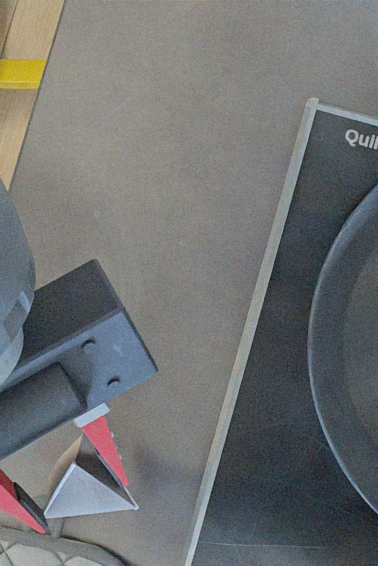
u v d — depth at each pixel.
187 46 0.505
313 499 0.485
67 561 0.477
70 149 0.502
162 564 0.487
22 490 0.429
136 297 0.496
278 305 0.491
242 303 0.496
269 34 0.506
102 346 0.359
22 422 0.350
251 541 0.483
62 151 0.502
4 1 1.427
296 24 0.506
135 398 0.493
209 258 0.498
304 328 0.490
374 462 0.470
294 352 0.489
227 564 0.482
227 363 0.494
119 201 0.500
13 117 1.415
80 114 0.503
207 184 0.500
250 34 0.506
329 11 0.507
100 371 0.367
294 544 0.483
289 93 0.504
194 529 0.483
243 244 0.498
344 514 0.484
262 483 0.485
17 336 0.349
